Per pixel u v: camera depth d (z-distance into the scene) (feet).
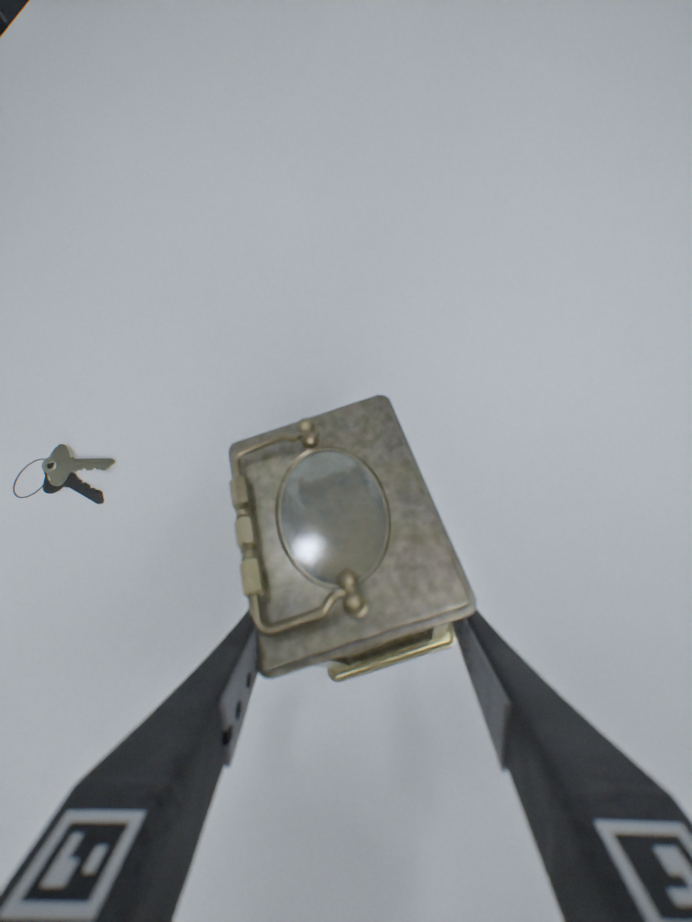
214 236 1.002
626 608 0.791
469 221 0.948
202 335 0.962
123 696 0.848
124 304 0.994
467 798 0.764
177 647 0.854
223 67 1.079
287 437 0.440
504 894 0.736
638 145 0.940
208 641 0.850
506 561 0.823
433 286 0.931
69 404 0.965
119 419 0.947
